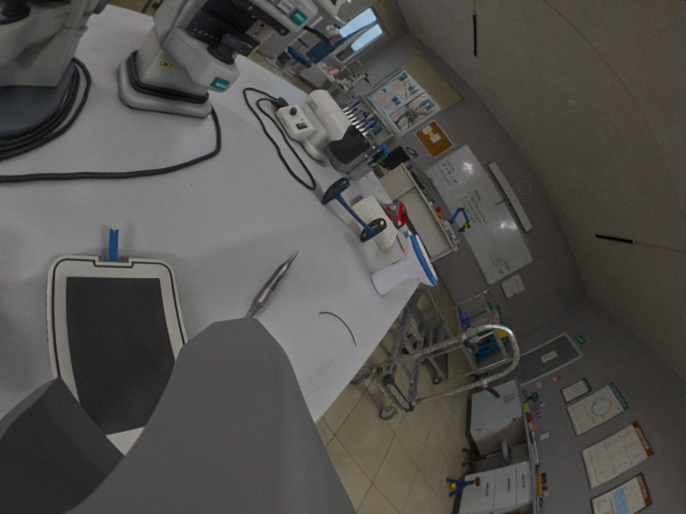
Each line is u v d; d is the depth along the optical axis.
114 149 0.177
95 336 0.101
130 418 0.094
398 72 4.885
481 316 4.763
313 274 0.379
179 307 0.166
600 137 1.421
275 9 0.161
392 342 2.095
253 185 0.363
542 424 2.106
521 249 4.375
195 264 0.223
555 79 1.556
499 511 1.072
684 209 0.540
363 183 0.899
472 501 1.339
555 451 1.560
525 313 4.497
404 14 3.664
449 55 3.759
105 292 0.119
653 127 0.591
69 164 0.125
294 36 3.533
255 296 0.269
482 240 4.762
